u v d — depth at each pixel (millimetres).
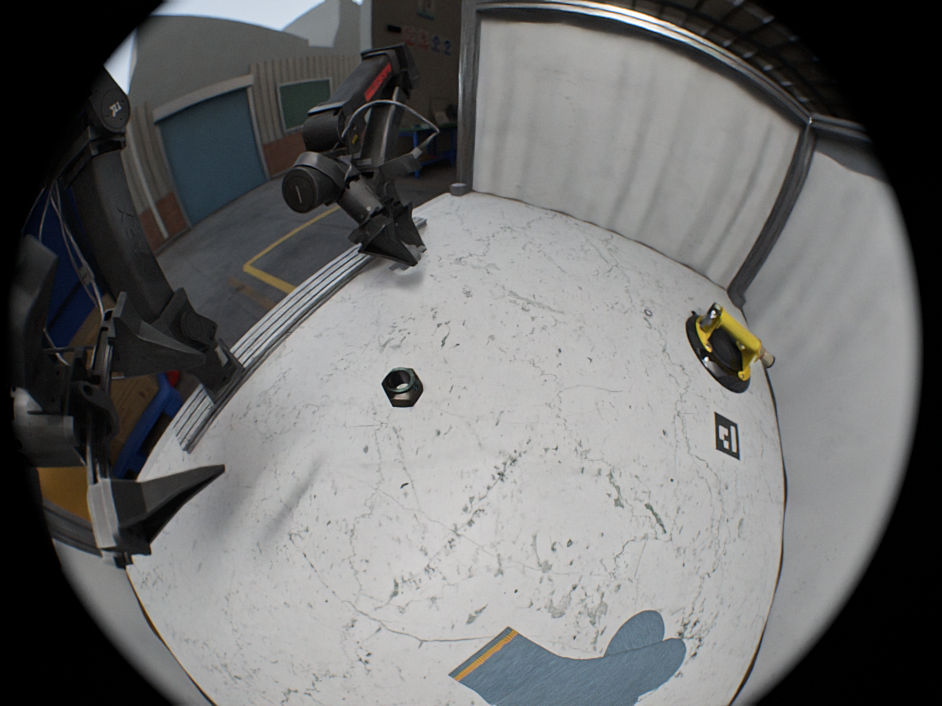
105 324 56
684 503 203
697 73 186
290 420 263
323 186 239
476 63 414
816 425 140
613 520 205
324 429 261
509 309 393
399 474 238
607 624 131
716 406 285
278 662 77
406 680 98
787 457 192
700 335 356
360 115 246
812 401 166
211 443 225
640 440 261
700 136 312
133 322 72
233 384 268
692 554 160
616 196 560
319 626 124
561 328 373
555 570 178
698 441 252
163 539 116
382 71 240
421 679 100
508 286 430
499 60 406
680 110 293
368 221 313
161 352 95
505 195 733
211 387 238
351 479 230
